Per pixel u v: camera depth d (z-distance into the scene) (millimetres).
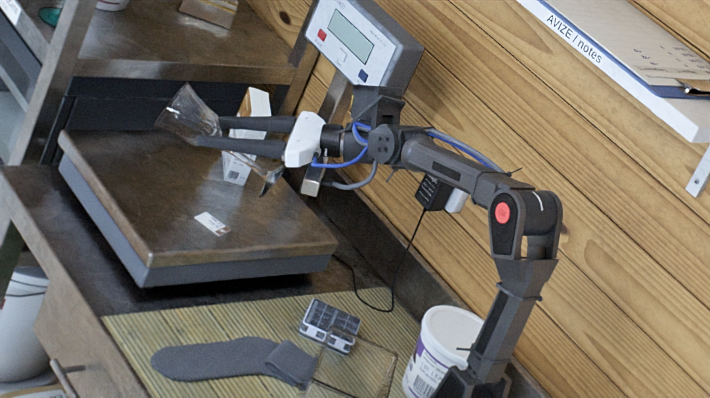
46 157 2237
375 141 1945
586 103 1999
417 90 2255
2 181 2052
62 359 1933
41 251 1957
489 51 2144
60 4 2236
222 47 2359
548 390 2019
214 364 1853
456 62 2195
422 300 2185
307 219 2150
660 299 1886
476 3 2170
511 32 2113
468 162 1845
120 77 2172
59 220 2009
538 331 2039
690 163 1864
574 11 1788
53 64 2081
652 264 1899
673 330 1868
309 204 2373
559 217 1758
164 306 1932
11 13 2187
